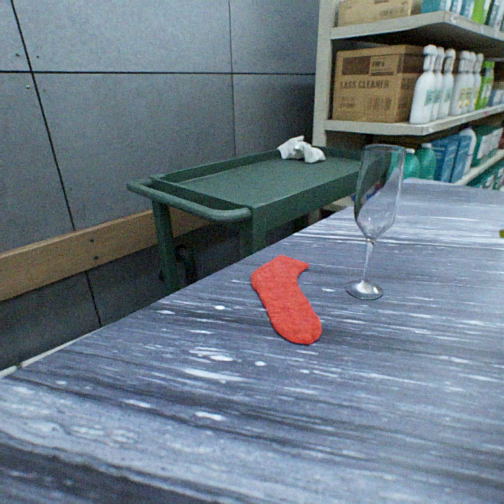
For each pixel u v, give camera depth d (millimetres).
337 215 818
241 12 1372
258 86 1557
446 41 1641
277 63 1601
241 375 373
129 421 324
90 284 1244
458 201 894
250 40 1446
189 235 1520
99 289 1276
